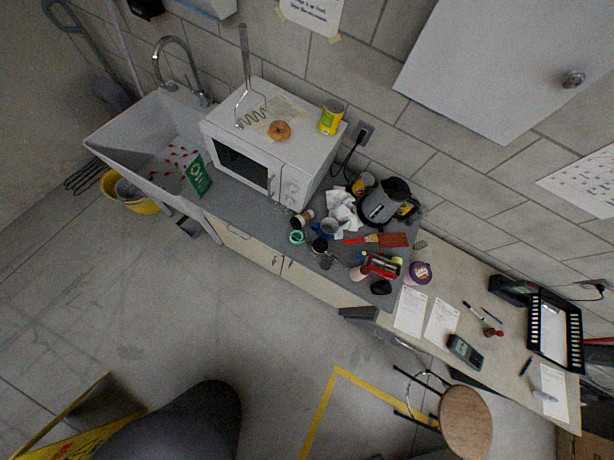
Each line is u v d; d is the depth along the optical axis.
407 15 0.567
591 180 0.665
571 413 0.973
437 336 1.008
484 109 0.533
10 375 1.239
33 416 1.191
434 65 0.510
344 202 0.970
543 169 0.709
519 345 1.059
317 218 0.985
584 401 1.266
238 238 1.221
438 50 0.485
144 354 1.393
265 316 1.604
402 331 0.991
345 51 0.706
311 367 1.526
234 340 1.511
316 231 0.935
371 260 0.863
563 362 1.054
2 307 1.354
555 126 0.605
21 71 1.244
